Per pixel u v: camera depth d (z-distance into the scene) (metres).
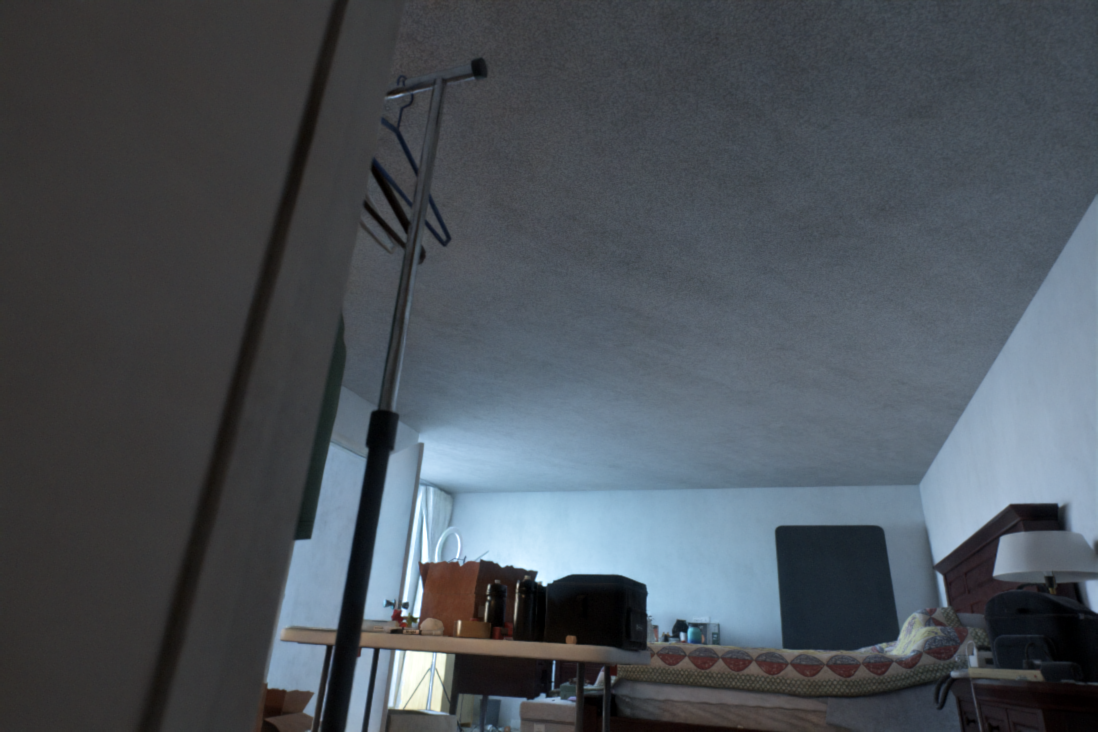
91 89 0.300
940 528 5.740
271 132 0.414
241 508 0.409
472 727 6.731
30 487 0.264
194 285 0.349
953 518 5.249
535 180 2.678
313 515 1.190
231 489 0.403
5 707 0.250
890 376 4.215
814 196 2.666
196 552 0.384
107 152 0.306
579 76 2.185
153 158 0.330
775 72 2.124
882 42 2.000
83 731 0.278
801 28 1.973
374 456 0.818
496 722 6.725
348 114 0.549
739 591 6.667
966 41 1.980
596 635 2.073
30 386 0.267
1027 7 1.869
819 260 3.077
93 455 0.290
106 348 0.299
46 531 0.269
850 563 6.220
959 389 4.338
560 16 1.985
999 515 3.342
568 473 6.923
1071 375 2.912
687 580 6.868
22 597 0.259
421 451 4.690
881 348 3.863
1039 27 1.924
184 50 0.353
